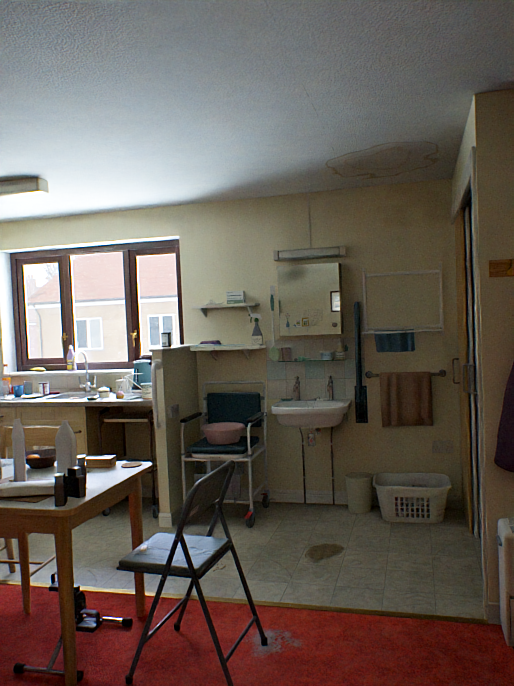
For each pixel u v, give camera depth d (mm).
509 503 2638
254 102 2587
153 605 2284
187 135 2997
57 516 2198
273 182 4088
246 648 2557
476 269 2645
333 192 4403
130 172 3663
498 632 2598
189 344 4717
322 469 4526
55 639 2700
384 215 4317
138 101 2519
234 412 4561
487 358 2633
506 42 2115
